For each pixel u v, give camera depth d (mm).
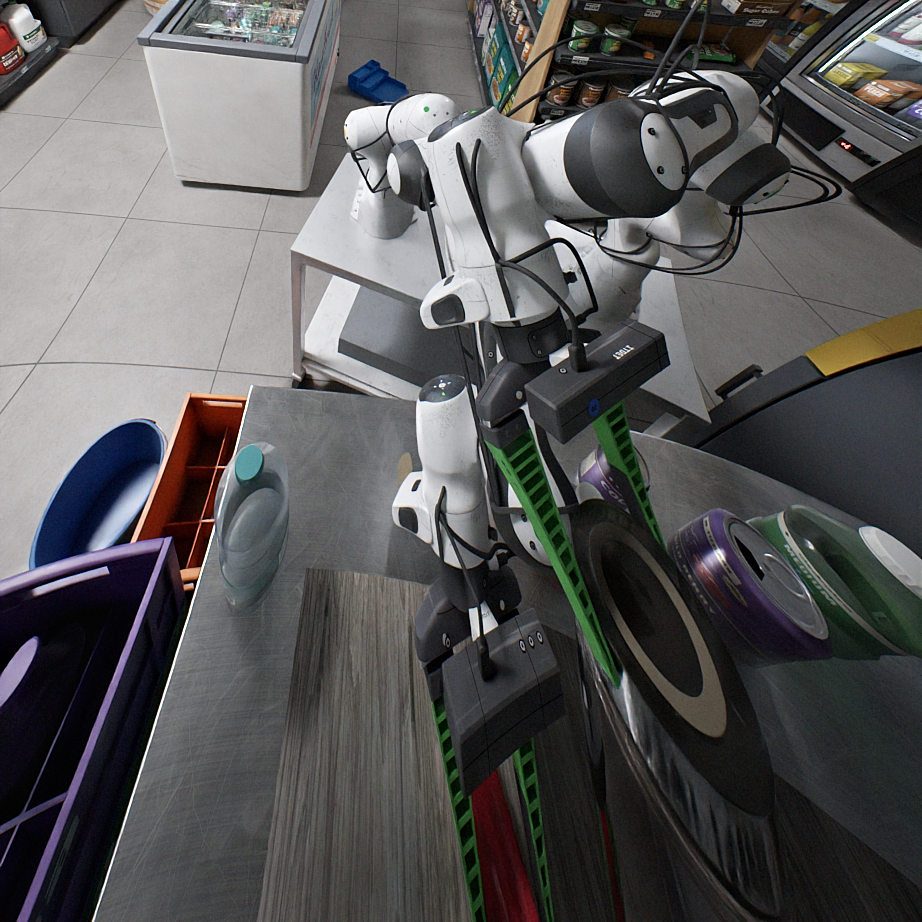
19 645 1075
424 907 688
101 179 2365
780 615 721
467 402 681
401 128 892
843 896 759
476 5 3651
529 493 388
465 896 693
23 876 1047
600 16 2031
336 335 1661
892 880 776
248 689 725
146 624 934
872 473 967
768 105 3234
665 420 1107
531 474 392
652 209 388
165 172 2434
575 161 405
